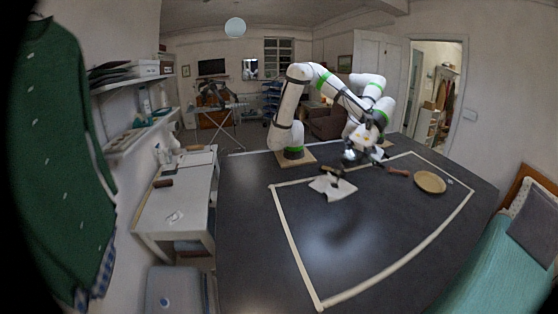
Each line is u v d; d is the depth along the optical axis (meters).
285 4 2.541
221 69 3.829
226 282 0.390
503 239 0.425
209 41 3.554
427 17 1.403
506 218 0.558
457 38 1.132
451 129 1.461
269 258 0.507
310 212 0.736
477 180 0.807
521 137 0.628
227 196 0.804
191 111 2.350
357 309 0.313
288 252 0.537
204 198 0.841
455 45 2.770
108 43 0.401
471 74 1.108
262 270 0.457
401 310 0.270
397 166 1.090
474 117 1.149
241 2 2.269
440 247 0.455
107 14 0.311
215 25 3.402
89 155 0.222
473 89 1.124
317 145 1.407
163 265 0.665
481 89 1.030
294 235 0.613
